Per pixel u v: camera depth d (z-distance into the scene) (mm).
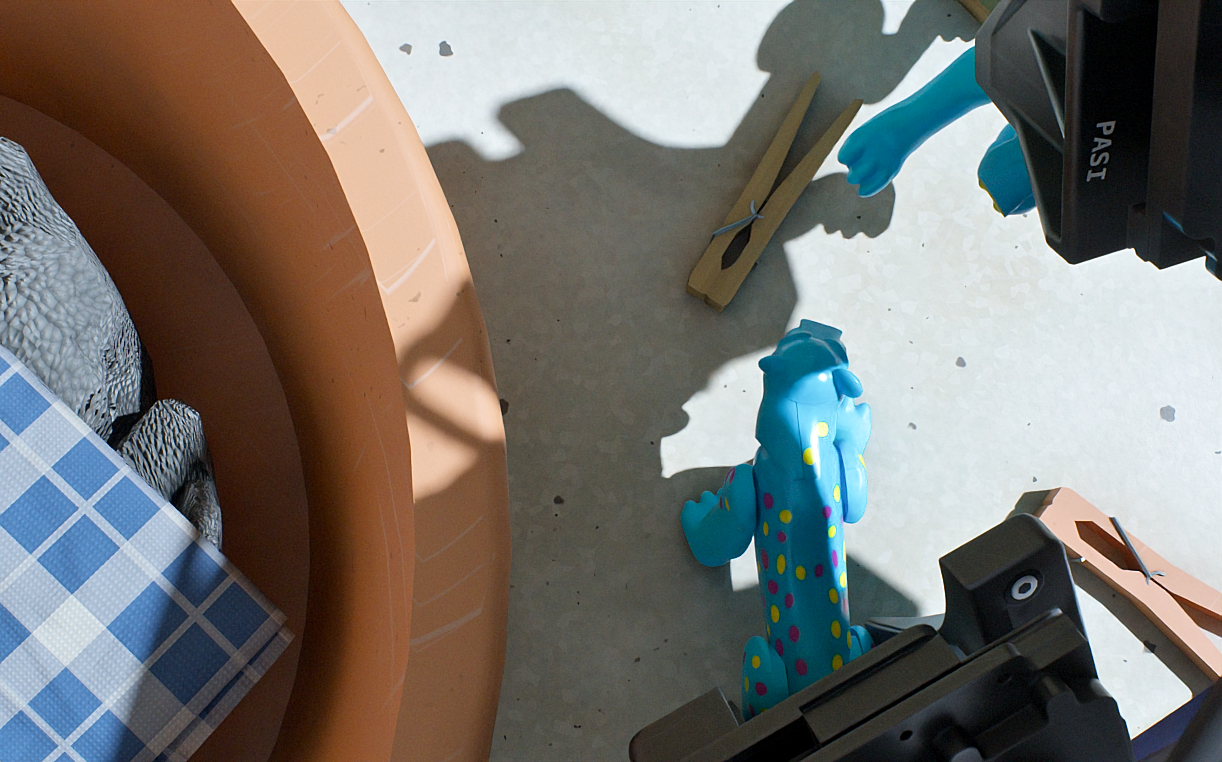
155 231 445
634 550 444
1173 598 444
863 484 392
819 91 462
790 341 391
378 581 345
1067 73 280
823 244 456
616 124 460
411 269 321
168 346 441
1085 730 290
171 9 355
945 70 383
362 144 324
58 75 425
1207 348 454
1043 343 454
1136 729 440
